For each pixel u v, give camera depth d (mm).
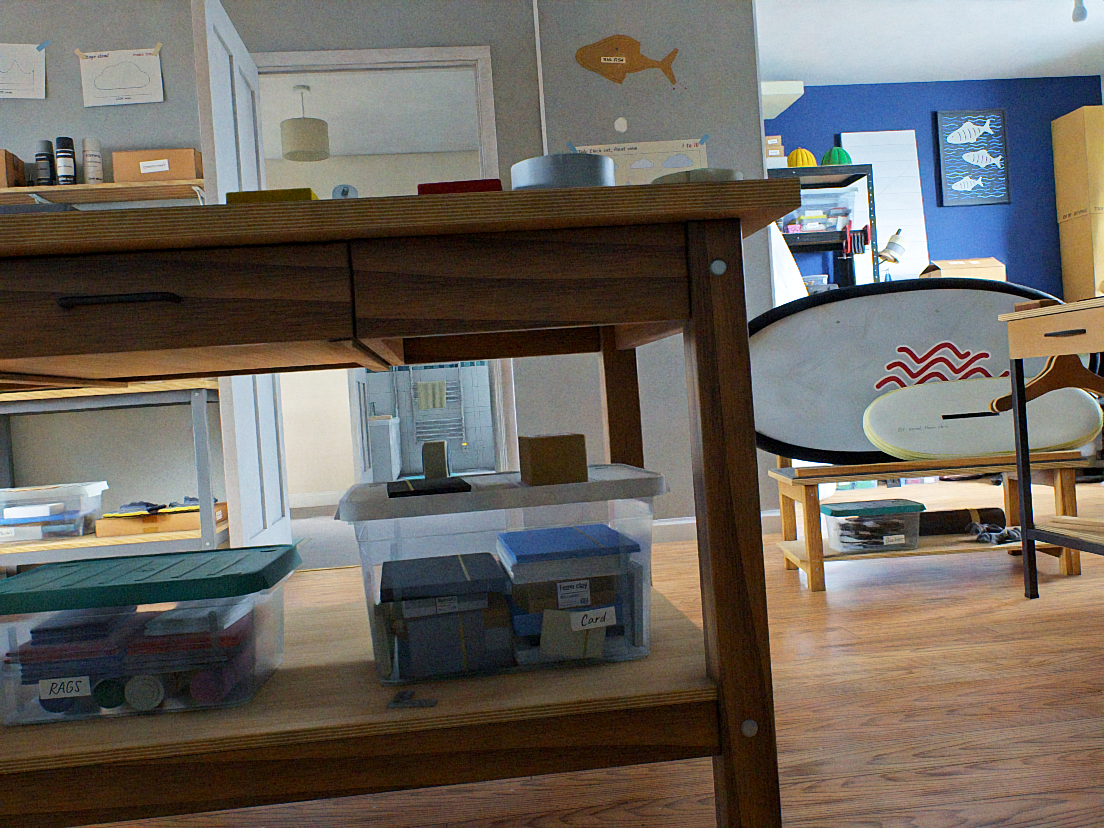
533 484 1363
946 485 5479
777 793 1240
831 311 3212
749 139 4162
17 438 3851
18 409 3263
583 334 1977
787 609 2739
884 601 2754
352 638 1645
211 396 3459
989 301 3199
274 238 1157
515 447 4044
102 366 1399
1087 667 2029
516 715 1216
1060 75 6199
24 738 1224
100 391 3270
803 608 2737
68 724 1270
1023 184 6200
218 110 3144
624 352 1960
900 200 6042
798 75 5831
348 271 1193
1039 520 4006
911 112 6121
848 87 6078
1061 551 2941
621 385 1959
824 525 4284
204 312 1174
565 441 1370
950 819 1383
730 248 1232
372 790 1198
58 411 3791
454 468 9813
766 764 1238
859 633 2427
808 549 2945
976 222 6167
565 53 4079
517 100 4058
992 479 5359
